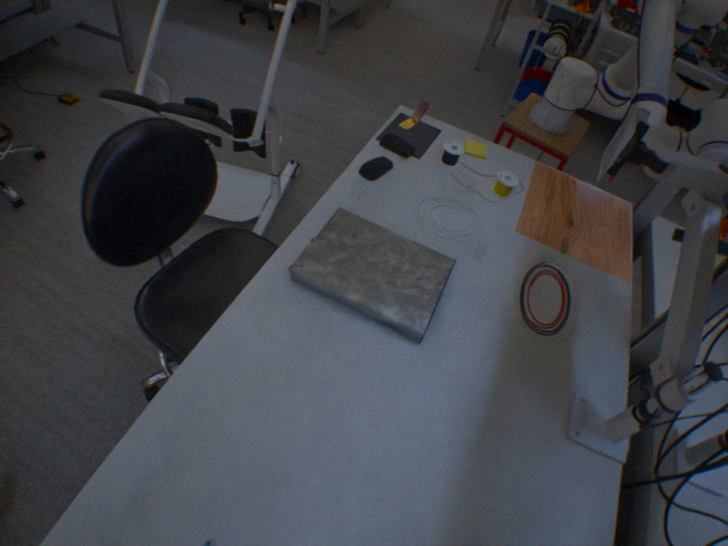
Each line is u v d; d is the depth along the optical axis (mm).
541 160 2993
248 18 3700
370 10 4260
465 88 3488
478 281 1078
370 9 4278
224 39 3376
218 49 3254
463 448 805
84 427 1428
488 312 1021
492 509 740
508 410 869
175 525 643
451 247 1139
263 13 3647
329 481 730
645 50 1107
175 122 1075
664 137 1041
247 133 1988
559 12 4926
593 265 1188
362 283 959
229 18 3647
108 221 977
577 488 785
